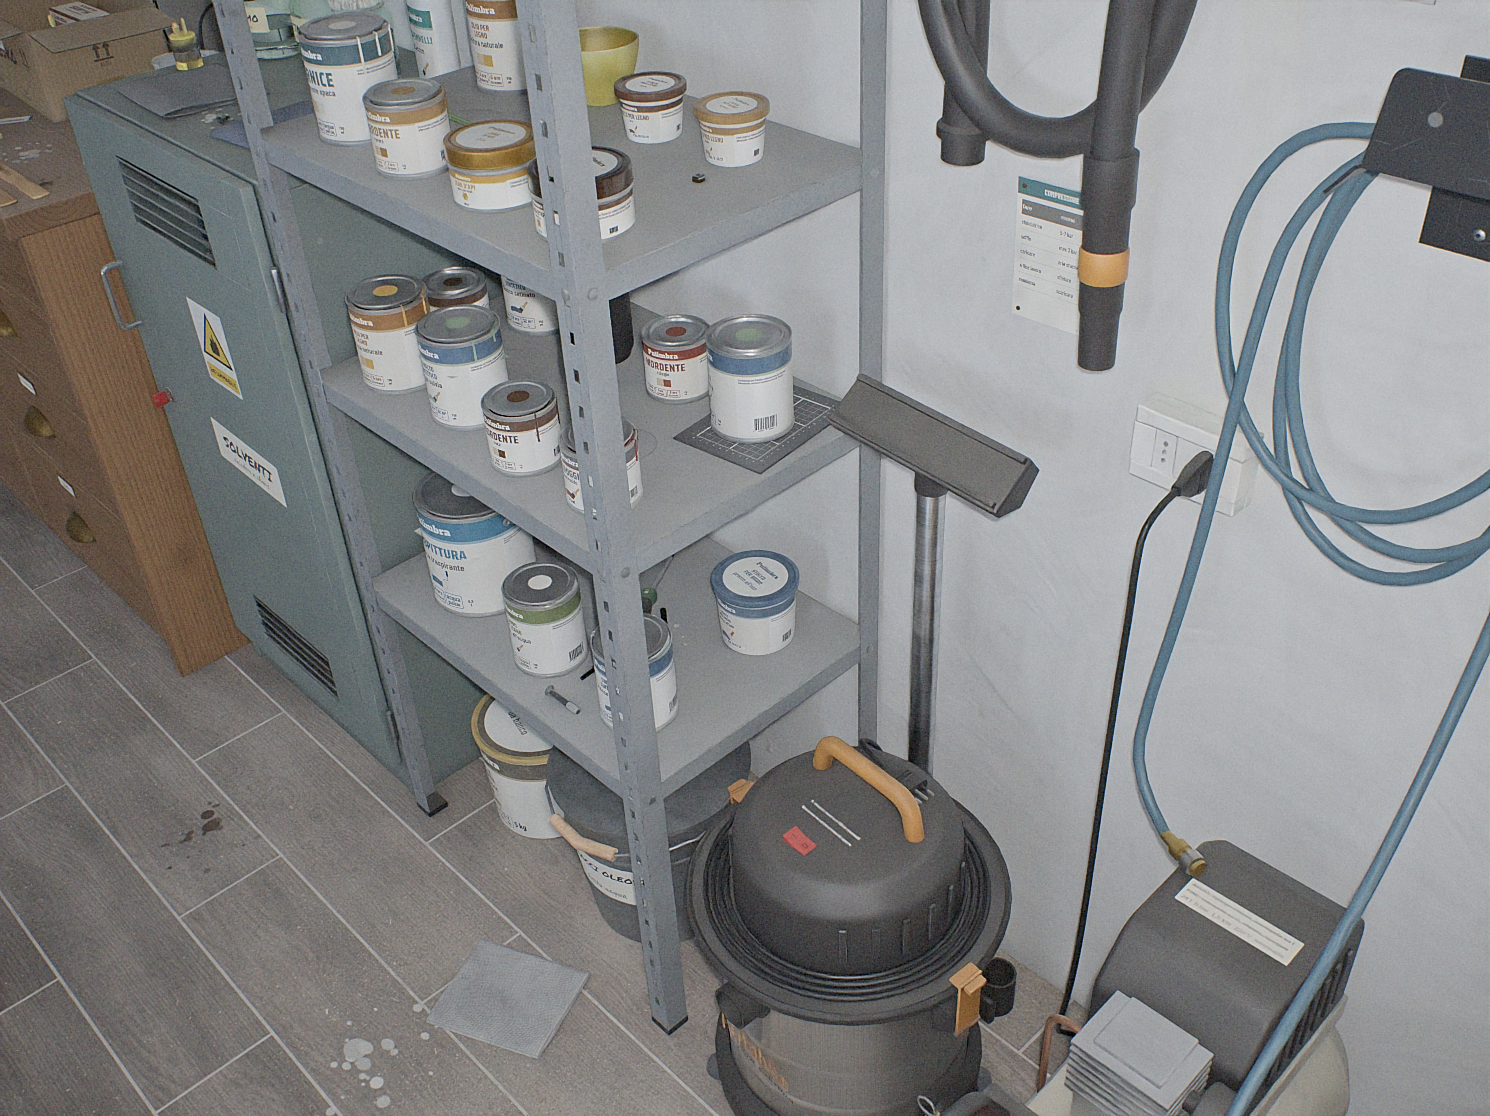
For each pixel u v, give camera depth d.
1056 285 1.441
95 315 2.235
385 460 2.027
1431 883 1.433
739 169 1.508
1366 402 1.257
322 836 2.288
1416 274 1.173
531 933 2.113
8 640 2.732
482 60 1.719
